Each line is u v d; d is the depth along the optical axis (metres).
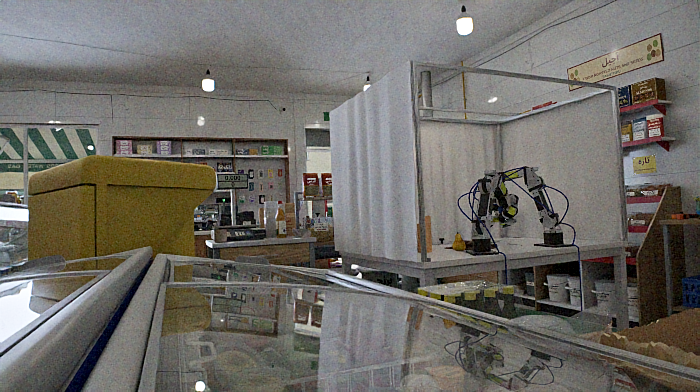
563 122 2.964
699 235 3.334
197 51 5.292
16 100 5.796
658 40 3.575
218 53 5.398
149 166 2.118
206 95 6.758
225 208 5.178
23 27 4.307
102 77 5.987
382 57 5.829
